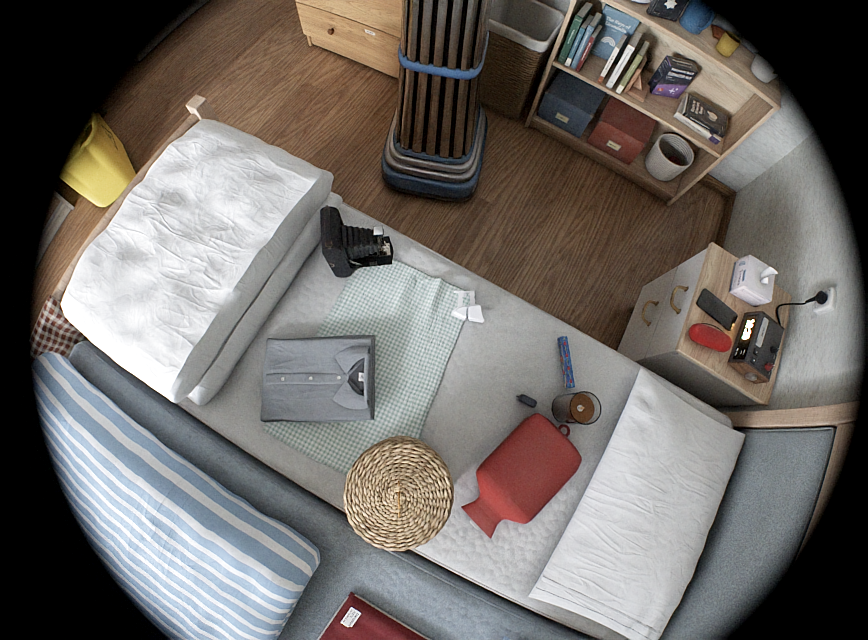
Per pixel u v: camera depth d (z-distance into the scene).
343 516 0.941
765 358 1.014
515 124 1.942
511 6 1.603
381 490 0.743
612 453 0.948
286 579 0.723
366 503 0.740
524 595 0.899
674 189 1.844
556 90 1.716
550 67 1.555
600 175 1.910
